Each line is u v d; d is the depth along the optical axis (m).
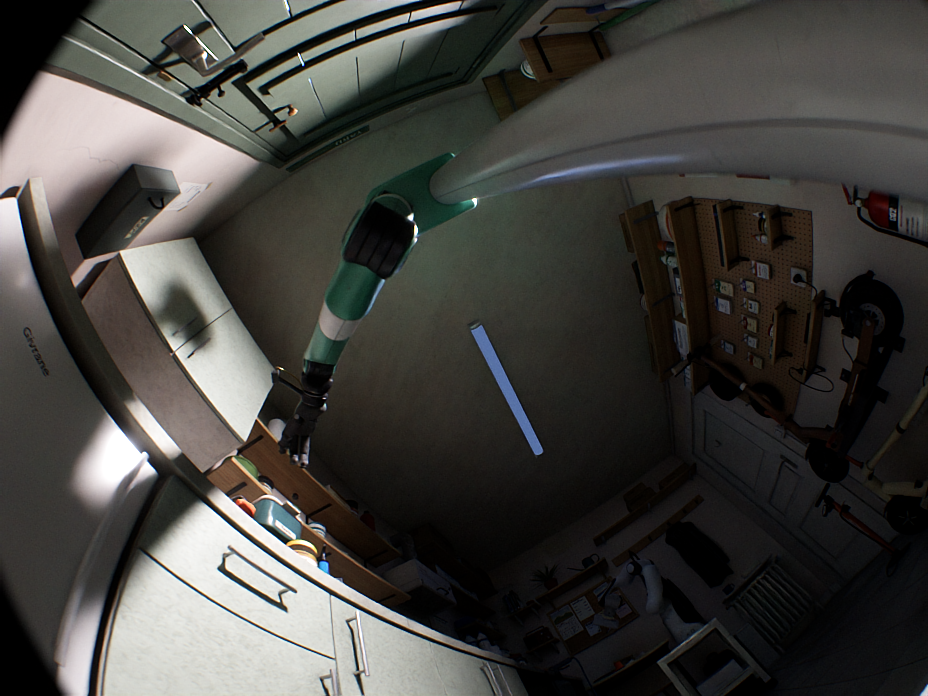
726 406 2.253
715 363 1.724
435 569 2.234
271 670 0.276
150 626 0.149
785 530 2.008
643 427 3.085
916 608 0.278
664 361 2.478
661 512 2.984
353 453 2.082
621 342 2.556
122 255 0.535
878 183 0.084
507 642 2.428
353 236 0.426
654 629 2.096
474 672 0.814
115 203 0.334
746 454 2.252
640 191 1.941
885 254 0.731
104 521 0.158
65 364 0.179
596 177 0.314
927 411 0.709
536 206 1.902
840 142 0.083
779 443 1.809
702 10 0.547
